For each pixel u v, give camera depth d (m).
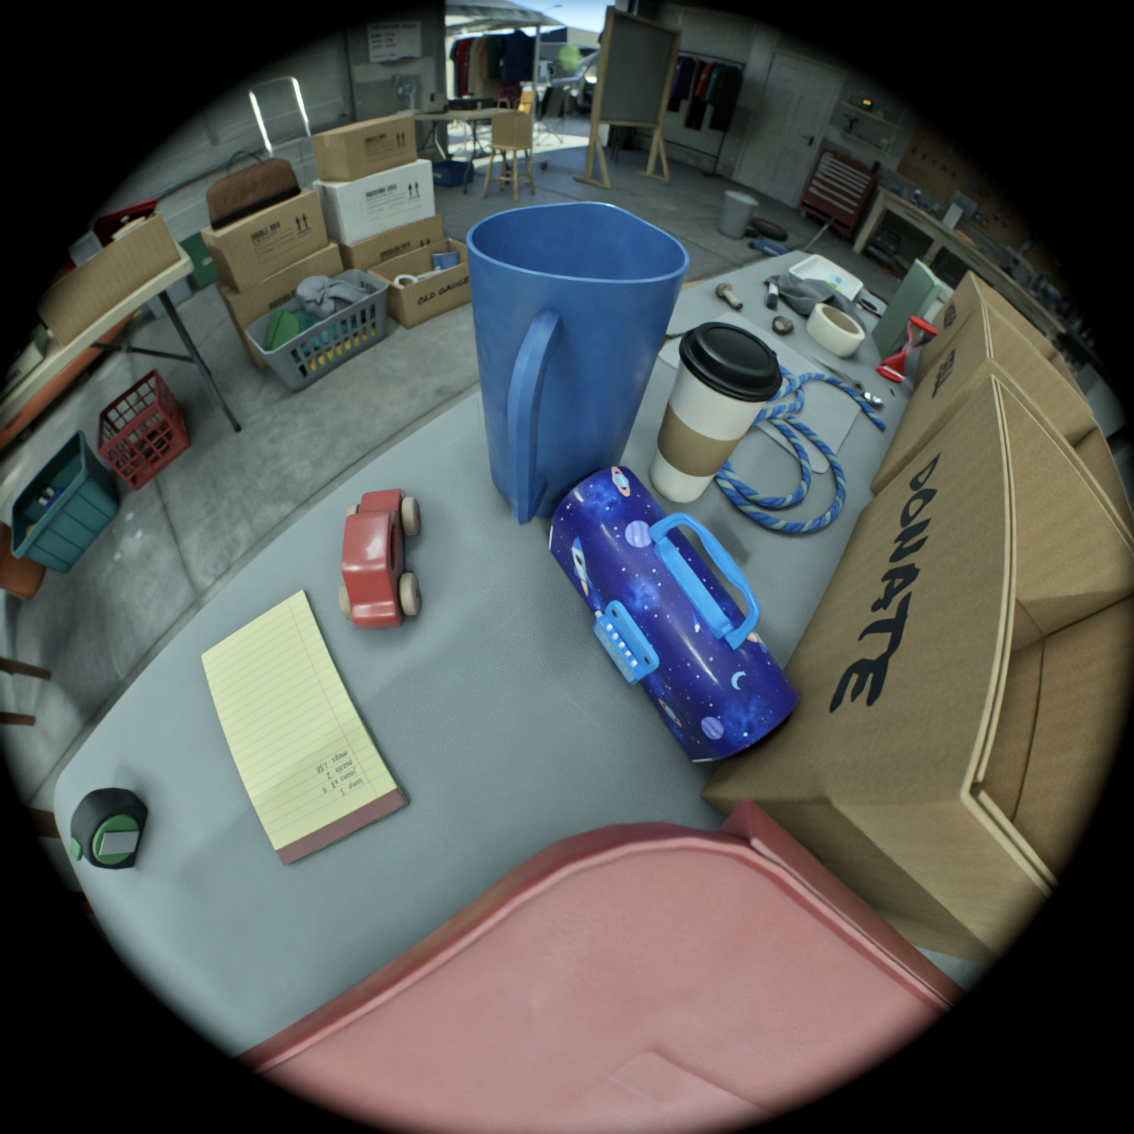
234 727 0.278
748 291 0.648
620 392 0.258
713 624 0.262
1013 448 0.236
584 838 0.112
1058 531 0.229
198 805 0.247
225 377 1.480
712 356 0.262
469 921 0.087
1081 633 0.228
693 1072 0.066
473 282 0.208
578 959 0.085
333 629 0.331
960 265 2.619
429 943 0.089
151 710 0.273
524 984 0.080
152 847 0.217
